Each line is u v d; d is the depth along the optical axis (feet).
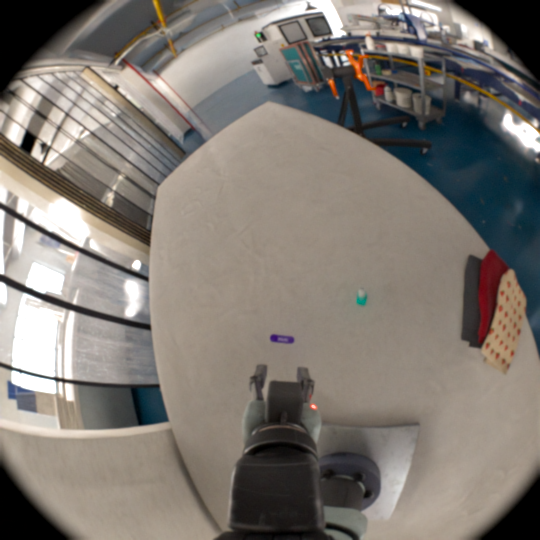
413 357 0.956
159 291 2.353
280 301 1.512
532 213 1.538
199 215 2.474
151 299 2.401
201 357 1.680
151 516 0.566
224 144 3.106
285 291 1.521
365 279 1.271
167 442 1.534
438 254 1.057
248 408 0.377
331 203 1.596
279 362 1.354
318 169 1.805
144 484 0.872
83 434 0.954
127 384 2.241
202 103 23.609
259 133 2.672
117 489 0.585
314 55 5.386
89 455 0.640
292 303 1.462
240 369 1.466
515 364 0.478
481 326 0.704
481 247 0.872
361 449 0.833
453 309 0.911
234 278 1.799
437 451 0.596
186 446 1.413
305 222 1.654
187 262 2.236
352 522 0.290
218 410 1.419
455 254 0.986
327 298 1.355
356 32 4.755
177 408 1.617
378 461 0.742
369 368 1.068
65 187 1.973
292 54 5.641
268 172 2.136
